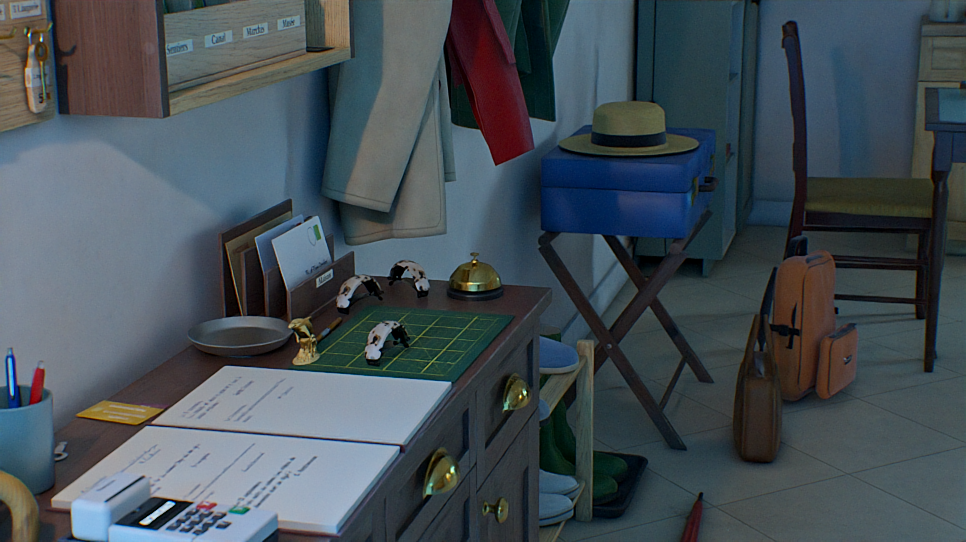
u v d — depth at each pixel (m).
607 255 5.099
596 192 3.722
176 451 1.611
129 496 1.384
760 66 6.131
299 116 2.421
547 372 3.170
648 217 3.700
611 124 3.805
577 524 3.379
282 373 1.861
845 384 4.164
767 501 3.501
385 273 2.875
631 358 4.541
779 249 5.856
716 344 4.672
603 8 4.773
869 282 5.371
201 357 1.964
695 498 3.518
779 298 4.088
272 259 2.128
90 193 1.813
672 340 4.316
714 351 4.603
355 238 2.592
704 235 5.415
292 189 2.410
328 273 2.175
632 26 5.292
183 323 2.068
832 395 4.111
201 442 1.636
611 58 4.954
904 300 4.505
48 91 1.685
